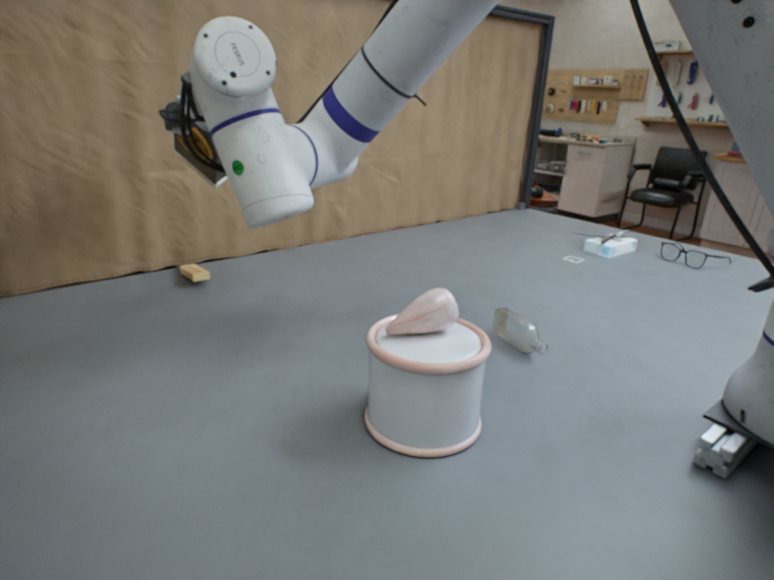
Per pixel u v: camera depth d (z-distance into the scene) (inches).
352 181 62.73
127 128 45.74
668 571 20.35
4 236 42.08
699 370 35.76
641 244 66.60
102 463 24.88
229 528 21.52
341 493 23.62
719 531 22.35
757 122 17.39
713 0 16.67
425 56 27.29
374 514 22.52
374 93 28.62
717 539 21.94
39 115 41.28
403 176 68.29
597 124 246.49
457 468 25.49
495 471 25.38
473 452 26.67
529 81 78.10
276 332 38.83
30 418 27.95
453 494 23.82
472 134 73.97
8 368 32.64
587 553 21.01
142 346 36.00
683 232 224.05
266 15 50.35
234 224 54.40
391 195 67.15
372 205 66.12
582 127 252.89
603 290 50.02
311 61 54.75
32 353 34.52
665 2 213.26
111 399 29.89
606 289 50.32
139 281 47.66
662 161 219.75
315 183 31.14
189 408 29.35
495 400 31.29
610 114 239.70
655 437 28.44
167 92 46.90
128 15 43.07
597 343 39.11
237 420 28.47
